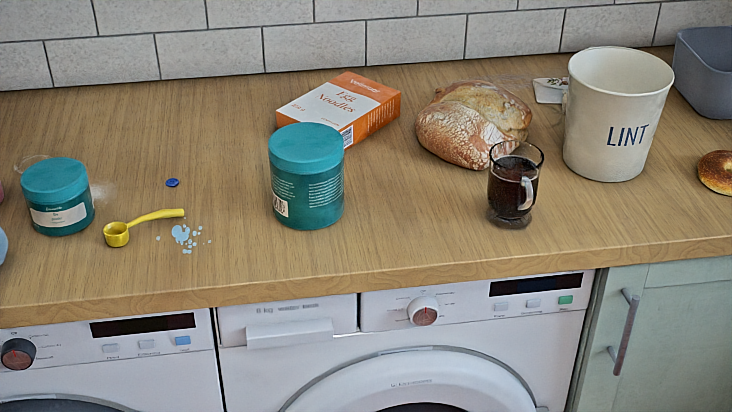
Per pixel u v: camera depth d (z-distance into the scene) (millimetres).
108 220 1303
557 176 1402
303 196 1245
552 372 1478
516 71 1696
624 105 1289
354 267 1217
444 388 1390
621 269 1311
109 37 1591
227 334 1301
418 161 1436
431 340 1385
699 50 1653
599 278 1343
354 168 1419
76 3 1543
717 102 1520
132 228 1288
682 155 1454
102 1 1549
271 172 1263
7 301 1158
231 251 1245
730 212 1325
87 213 1282
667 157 1449
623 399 1513
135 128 1519
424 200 1347
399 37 1680
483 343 1408
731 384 1535
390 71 1695
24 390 1313
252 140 1488
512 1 1672
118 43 1600
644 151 1367
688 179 1396
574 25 1724
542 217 1313
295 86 1644
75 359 1283
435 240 1267
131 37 1597
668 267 1324
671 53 1762
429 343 1388
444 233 1280
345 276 1209
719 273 1349
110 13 1564
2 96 1609
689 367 1488
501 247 1254
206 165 1425
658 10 1733
